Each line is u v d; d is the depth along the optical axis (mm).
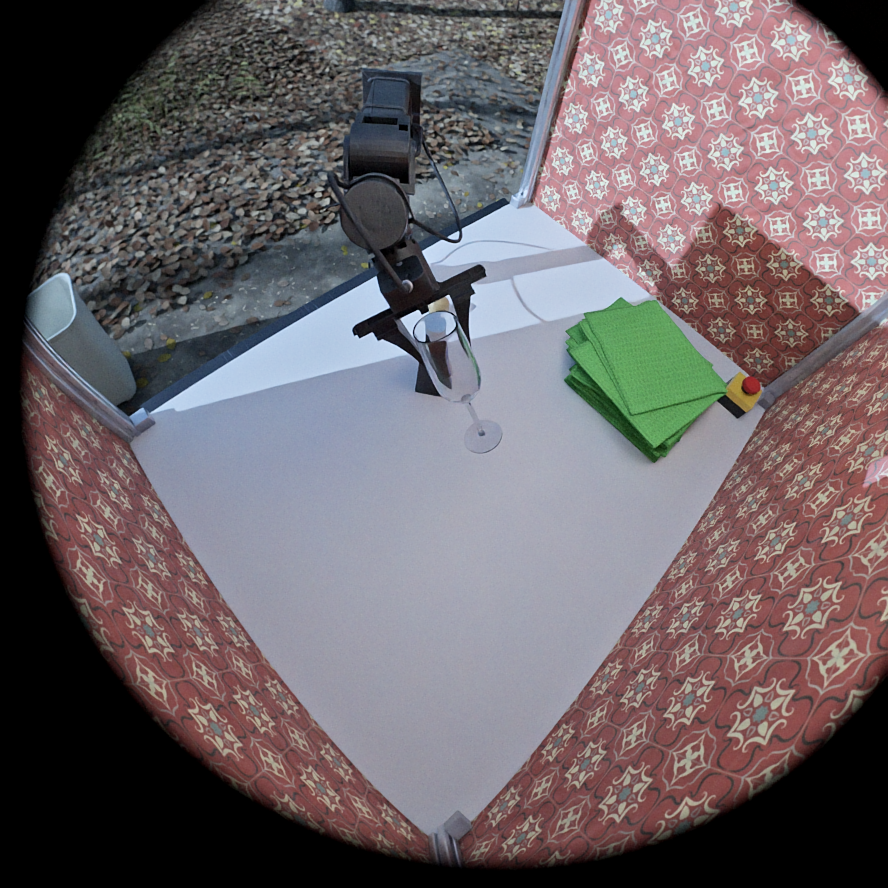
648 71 760
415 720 562
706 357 1006
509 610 661
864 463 447
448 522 713
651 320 899
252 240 2035
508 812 462
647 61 749
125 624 309
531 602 673
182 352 1673
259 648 570
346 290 921
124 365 1504
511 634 644
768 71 620
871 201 622
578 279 1060
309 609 610
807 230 729
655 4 671
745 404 891
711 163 786
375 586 644
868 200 624
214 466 686
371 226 381
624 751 405
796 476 580
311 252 2058
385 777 517
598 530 751
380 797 490
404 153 415
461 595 660
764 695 313
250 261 1967
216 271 1901
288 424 747
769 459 719
